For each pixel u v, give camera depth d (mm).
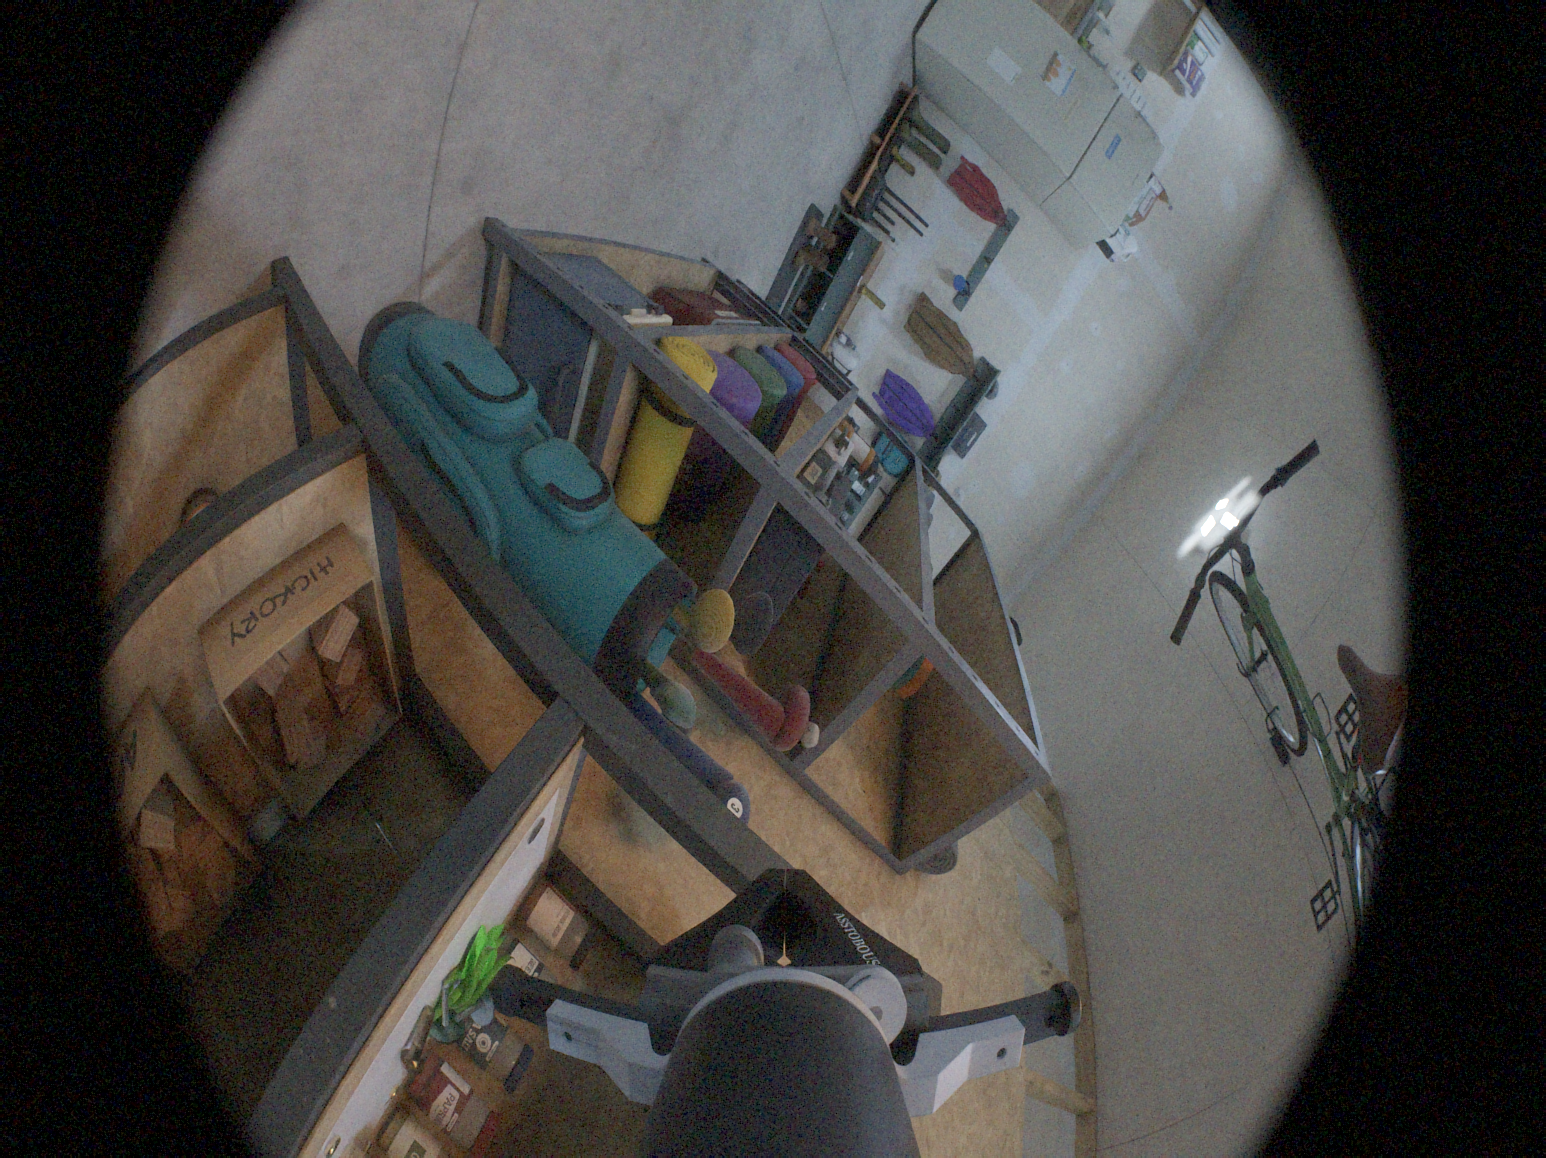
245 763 251
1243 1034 458
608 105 757
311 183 290
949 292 2816
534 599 601
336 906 367
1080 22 1121
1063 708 2347
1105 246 1886
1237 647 991
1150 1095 688
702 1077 52
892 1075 58
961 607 1518
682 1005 89
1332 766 334
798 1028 60
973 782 949
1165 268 1898
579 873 592
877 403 3435
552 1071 441
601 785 745
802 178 1917
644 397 825
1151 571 2024
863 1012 71
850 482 1045
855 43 1334
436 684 643
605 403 782
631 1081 72
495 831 233
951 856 995
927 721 1326
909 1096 66
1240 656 980
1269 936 544
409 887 181
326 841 398
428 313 648
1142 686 1773
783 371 1310
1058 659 2618
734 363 1027
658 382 719
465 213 634
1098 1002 1151
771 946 145
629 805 756
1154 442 2390
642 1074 73
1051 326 2572
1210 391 1833
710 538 1378
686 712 529
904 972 96
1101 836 1614
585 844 668
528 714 731
